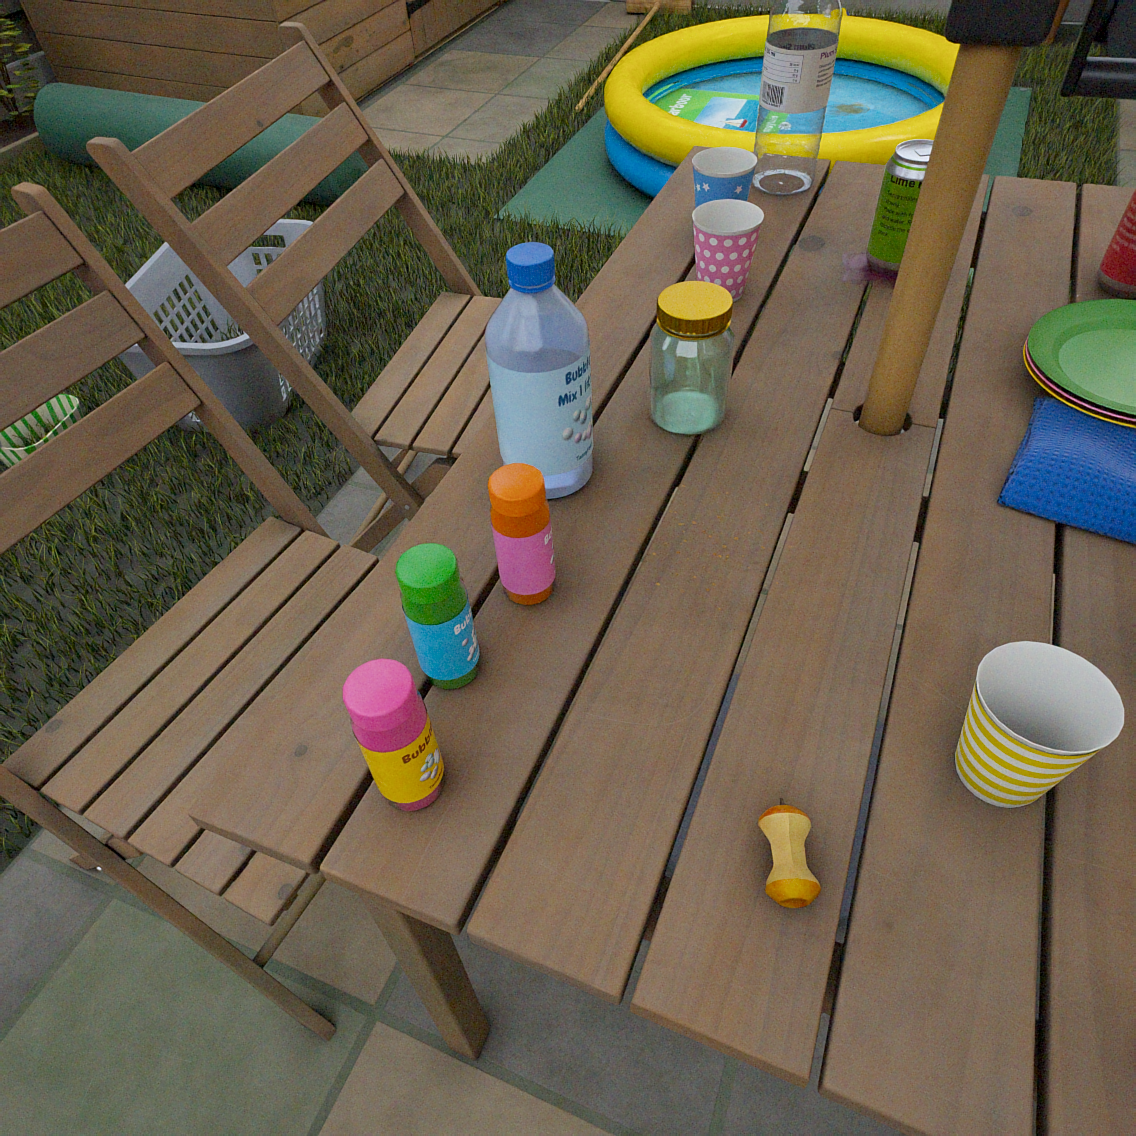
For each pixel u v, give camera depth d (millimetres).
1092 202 1021
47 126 2920
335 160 1276
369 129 1347
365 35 3353
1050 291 895
